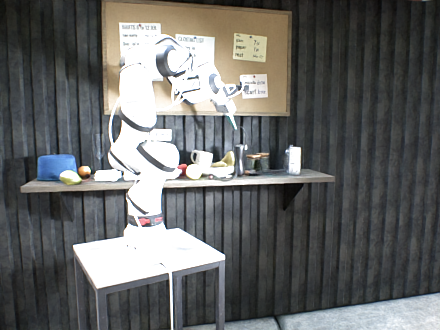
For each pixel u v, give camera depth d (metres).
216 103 1.686
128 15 1.829
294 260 2.242
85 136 1.874
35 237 1.897
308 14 2.081
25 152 1.825
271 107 2.063
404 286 2.482
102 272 1.086
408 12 2.222
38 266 1.919
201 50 1.934
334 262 2.331
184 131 1.995
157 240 1.178
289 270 2.261
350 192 2.290
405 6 2.217
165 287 2.095
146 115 1.159
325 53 2.135
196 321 2.155
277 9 2.036
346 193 2.264
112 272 1.088
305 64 2.096
